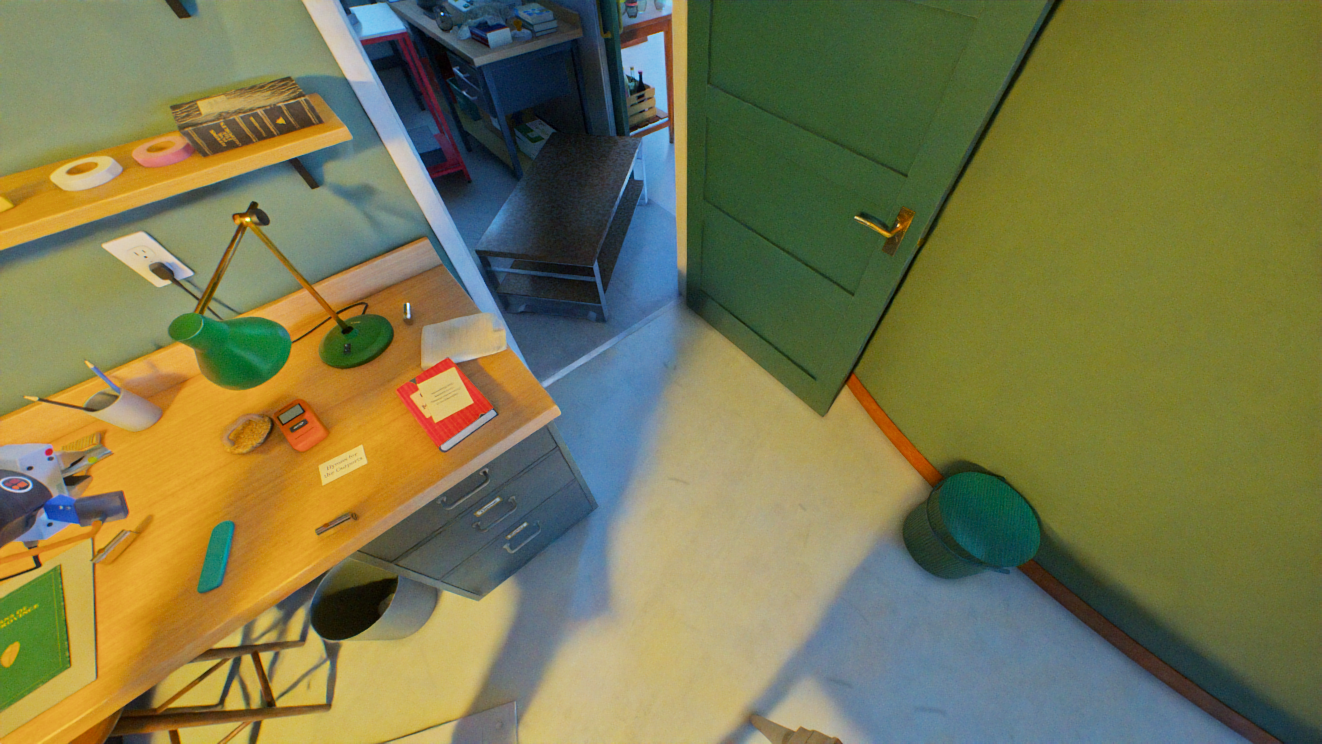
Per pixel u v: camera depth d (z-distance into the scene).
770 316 1.910
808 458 1.896
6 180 0.721
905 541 1.677
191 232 0.923
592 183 2.381
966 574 1.502
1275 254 0.775
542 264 2.412
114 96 0.753
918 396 1.691
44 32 0.674
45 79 0.700
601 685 1.427
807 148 1.289
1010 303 1.228
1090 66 0.901
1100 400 1.124
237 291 1.040
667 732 1.356
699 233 1.955
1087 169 0.962
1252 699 1.237
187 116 0.752
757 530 1.717
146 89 0.771
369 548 0.943
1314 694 1.101
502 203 3.038
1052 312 1.137
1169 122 0.824
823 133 1.238
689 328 2.344
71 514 0.519
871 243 1.314
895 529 1.716
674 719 1.375
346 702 1.404
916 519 1.601
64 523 0.569
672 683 1.429
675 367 2.191
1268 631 1.088
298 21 0.839
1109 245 0.976
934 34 0.918
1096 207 0.972
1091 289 1.040
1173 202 0.860
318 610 1.321
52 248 0.812
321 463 0.926
